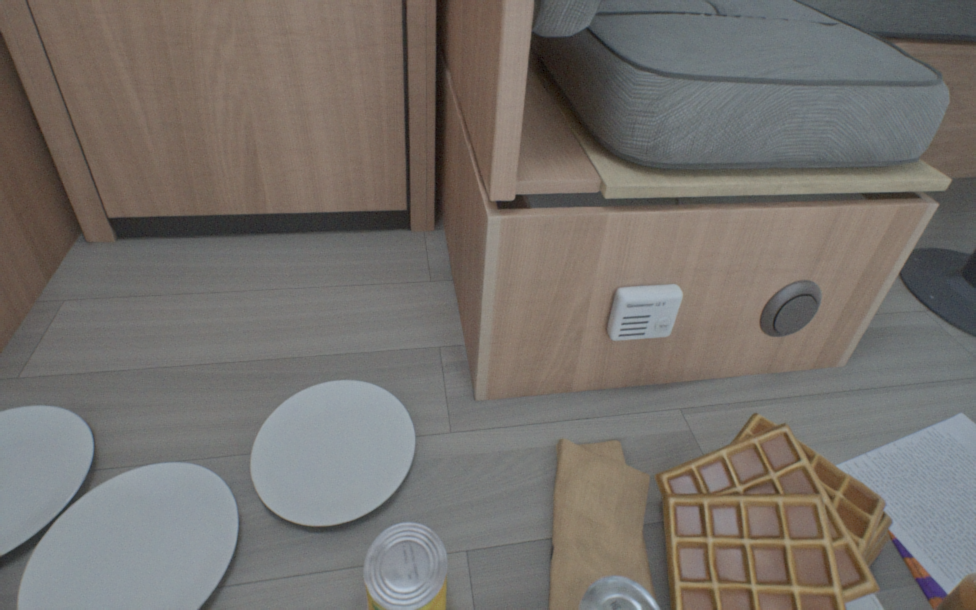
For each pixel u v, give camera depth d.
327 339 0.846
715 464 0.632
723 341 0.808
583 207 0.647
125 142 0.876
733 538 0.573
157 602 0.550
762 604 0.545
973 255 1.051
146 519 0.610
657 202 0.735
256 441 0.683
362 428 0.722
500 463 0.710
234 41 0.824
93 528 0.597
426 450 0.715
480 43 0.609
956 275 1.079
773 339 0.827
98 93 0.830
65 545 0.578
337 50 0.858
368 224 1.063
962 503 0.719
